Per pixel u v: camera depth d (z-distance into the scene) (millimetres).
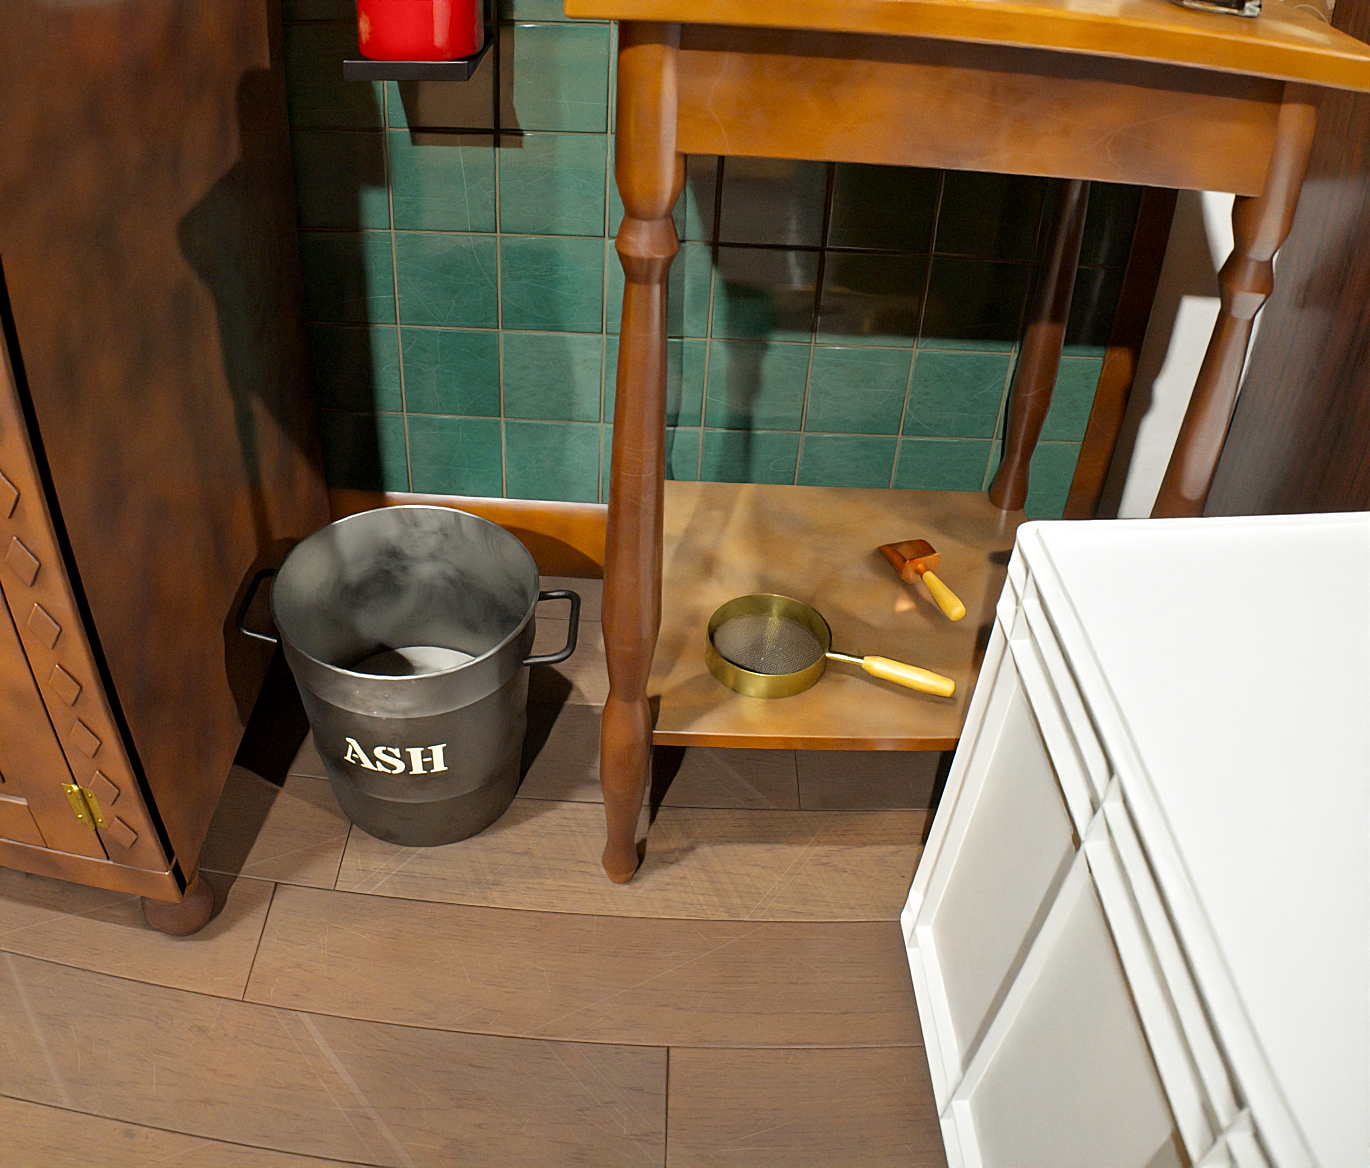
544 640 1208
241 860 931
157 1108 710
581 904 916
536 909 910
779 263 1107
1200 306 1111
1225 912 438
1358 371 907
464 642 1071
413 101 1046
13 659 684
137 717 749
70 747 721
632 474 721
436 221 1103
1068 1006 565
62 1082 717
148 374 768
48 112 600
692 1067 777
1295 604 623
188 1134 696
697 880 941
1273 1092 361
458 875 938
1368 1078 363
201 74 826
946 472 1213
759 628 960
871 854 964
